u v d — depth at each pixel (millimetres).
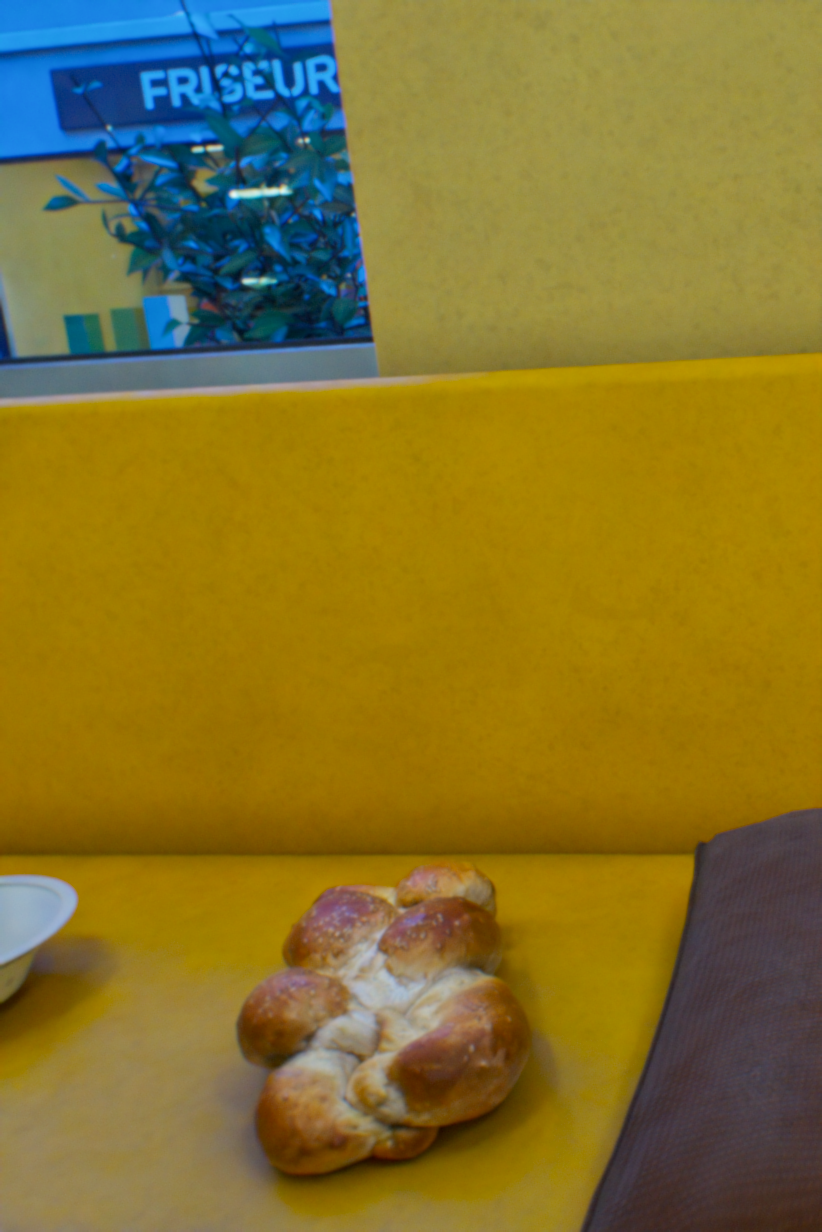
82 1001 693
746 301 865
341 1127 531
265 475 840
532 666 831
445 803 853
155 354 1119
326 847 871
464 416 814
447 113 861
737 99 835
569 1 834
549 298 882
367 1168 542
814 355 786
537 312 885
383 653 843
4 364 1139
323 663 849
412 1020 581
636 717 828
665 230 861
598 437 806
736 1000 505
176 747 873
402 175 875
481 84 854
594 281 875
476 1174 534
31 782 894
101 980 714
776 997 498
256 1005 572
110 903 810
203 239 2937
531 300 884
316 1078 545
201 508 849
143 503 854
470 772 848
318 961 618
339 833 867
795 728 816
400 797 857
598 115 849
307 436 831
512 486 818
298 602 846
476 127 861
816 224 847
